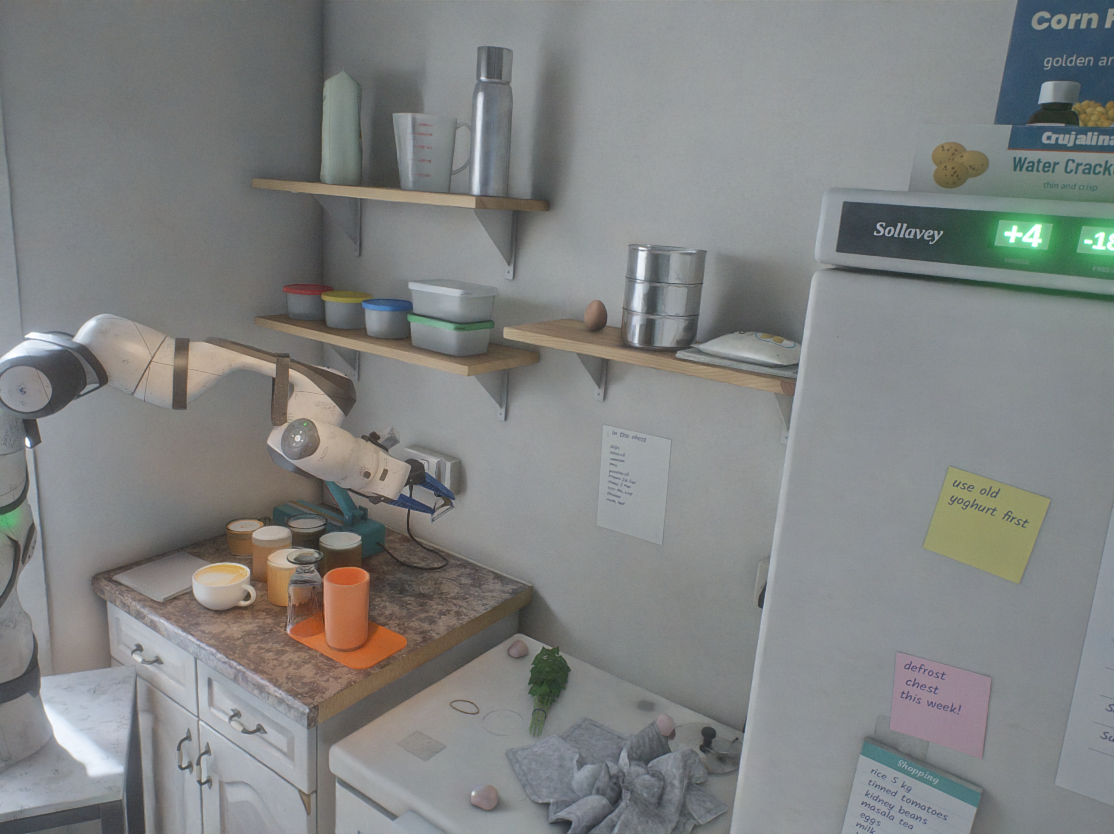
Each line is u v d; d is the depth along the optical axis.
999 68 1.156
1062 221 0.618
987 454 0.675
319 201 1.848
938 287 0.678
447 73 1.723
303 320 1.872
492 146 1.527
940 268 0.673
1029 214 0.630
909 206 0.678
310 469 1.324
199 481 1.891
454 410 1.870
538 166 1.630
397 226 1.878
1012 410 0.660
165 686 1.642
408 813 1.242
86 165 1.560
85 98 1.535
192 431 1.851
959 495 0.692
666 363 1.307
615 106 1.510
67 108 1.514
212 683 1.546
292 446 1.311
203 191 1.757
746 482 1.482
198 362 1.319
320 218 2.012
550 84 1.583
